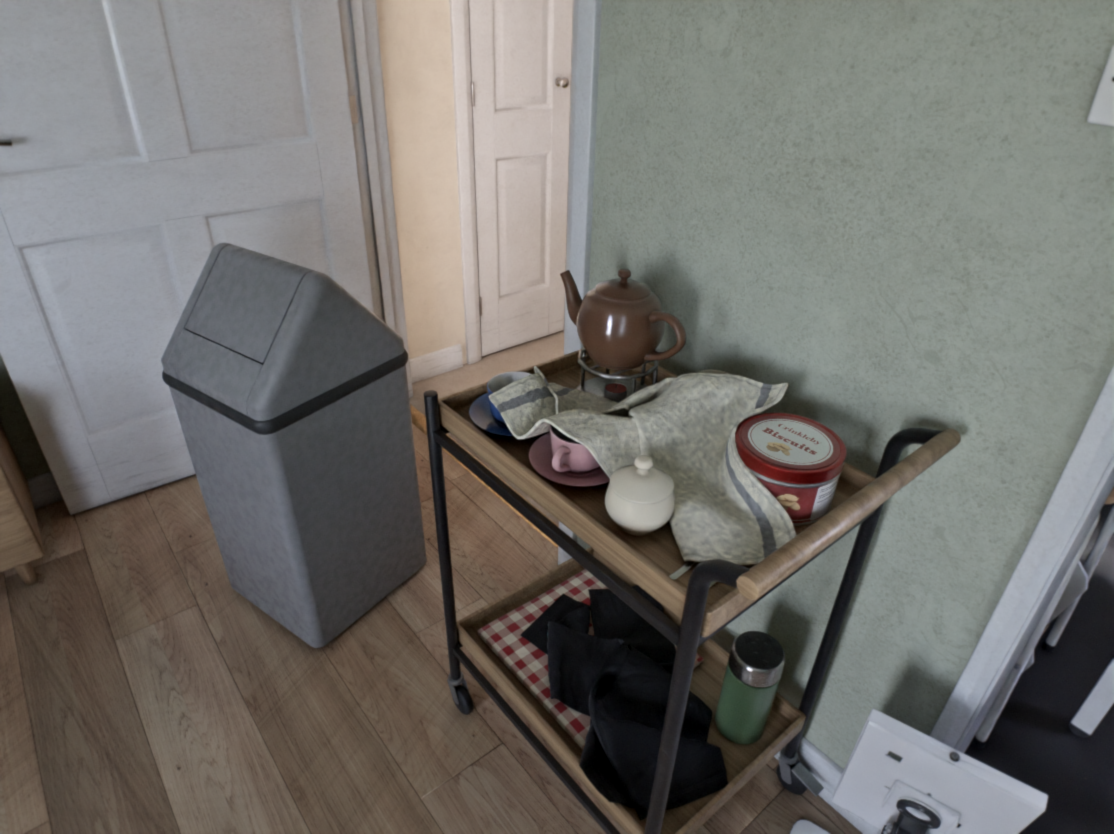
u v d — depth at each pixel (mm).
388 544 1651
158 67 1622
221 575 1773
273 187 1906
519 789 1312
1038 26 687
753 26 934
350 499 1492
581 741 1170
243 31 1700
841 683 1194
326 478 1413
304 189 1959
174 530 1915
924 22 769
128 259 1765
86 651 1553
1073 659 1586
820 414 1055
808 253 983
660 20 1049
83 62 1532
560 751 1160
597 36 1150
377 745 1382
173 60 1642
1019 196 753
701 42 1006
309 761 1348
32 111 1513
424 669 1543
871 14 811
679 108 1076
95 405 1866
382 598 1697
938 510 951
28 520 1622
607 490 875
